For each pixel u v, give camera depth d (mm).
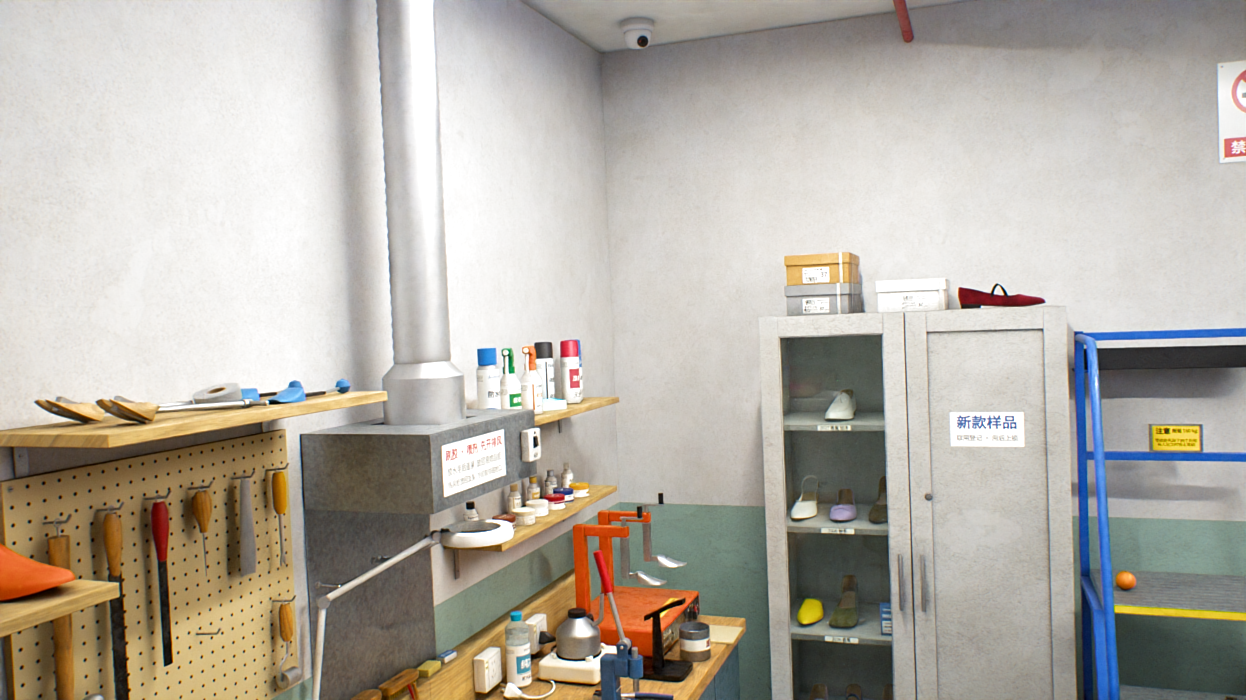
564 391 2921
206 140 1714
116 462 1495
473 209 2625
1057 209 3061
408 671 2211
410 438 1837
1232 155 2887
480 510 2615
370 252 2171
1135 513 3021
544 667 2536
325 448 1905
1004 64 3096
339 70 2083
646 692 2444
